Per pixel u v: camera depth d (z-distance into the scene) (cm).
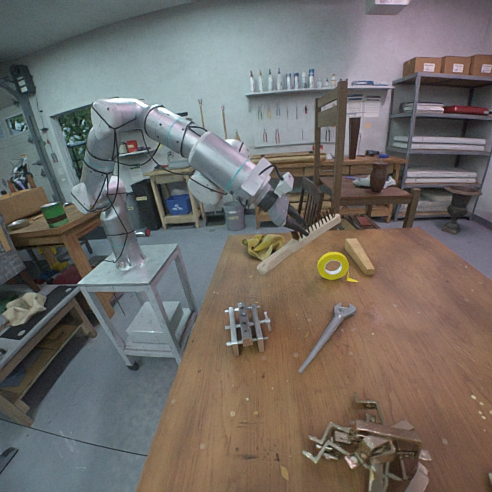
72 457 85.6
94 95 287.5
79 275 158.3
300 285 71.5
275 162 262.8
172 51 257.4
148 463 32.0
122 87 281.7
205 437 35.6
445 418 32.9
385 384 40.5
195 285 203.9
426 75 203.1
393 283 67.5
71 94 286.7
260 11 229.4
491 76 202.4
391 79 253.9
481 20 205.8
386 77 253.5
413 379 40.4
